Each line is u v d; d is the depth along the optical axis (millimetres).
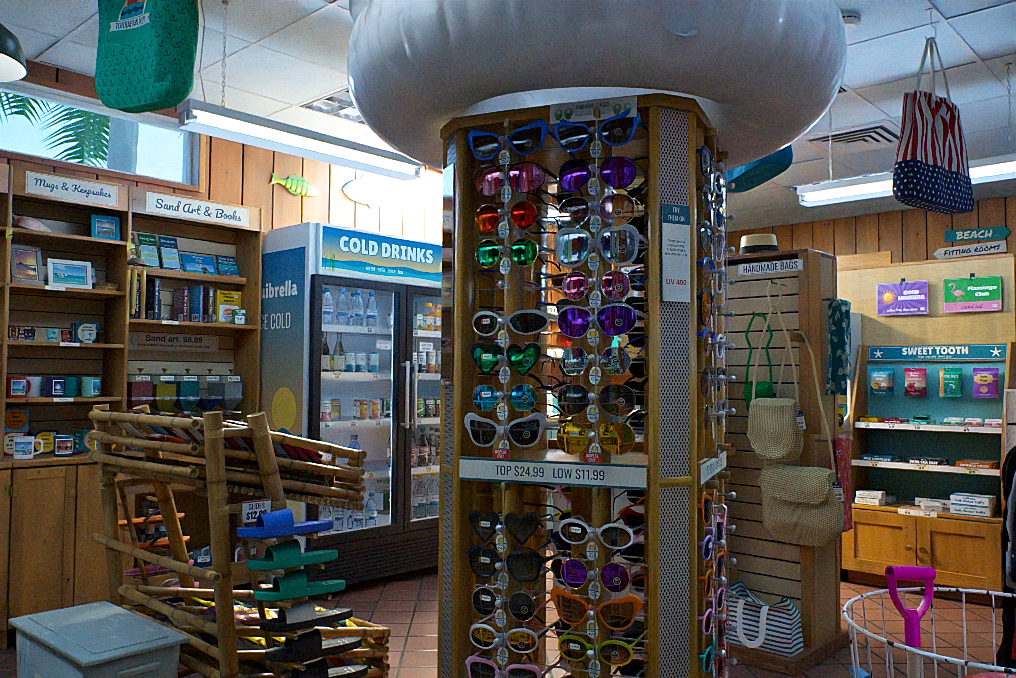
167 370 4489
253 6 3438
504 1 1204
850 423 4948
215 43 3824
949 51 3864
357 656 2686
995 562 4279
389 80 1391
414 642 3673
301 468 2556
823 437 3595
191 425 2286
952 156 3392
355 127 5087
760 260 3762
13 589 3555
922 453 4909
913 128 3232
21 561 3580
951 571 4424
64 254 4118
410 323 4801
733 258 3746
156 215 4206
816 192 4559
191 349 4588
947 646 3671
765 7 1221
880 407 5081
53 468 3683
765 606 3372
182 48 2095
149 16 2092
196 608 2638
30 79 4020
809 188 4571
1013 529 2535
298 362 4394
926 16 3488
